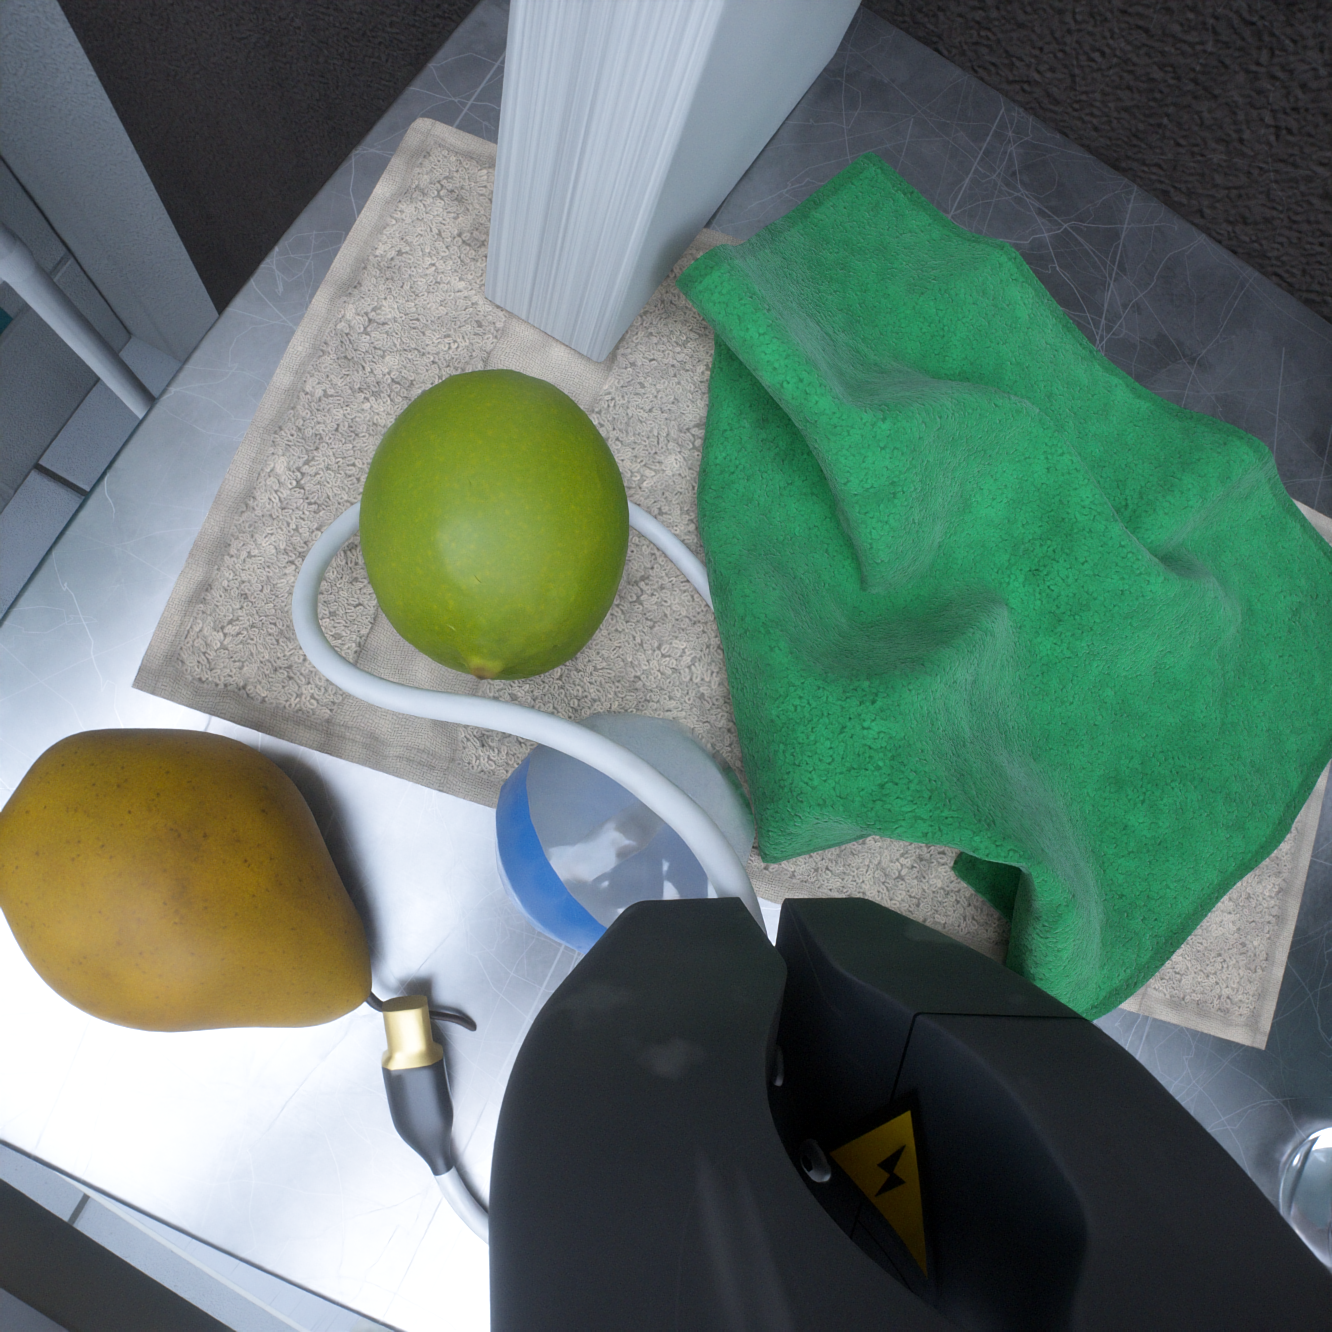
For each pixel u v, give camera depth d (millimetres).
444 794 235
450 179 251
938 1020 97
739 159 242
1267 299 306
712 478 244
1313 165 270
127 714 223
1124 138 294
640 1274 64
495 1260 66
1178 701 270
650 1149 76
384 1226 219
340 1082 221
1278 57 248
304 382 236
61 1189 985
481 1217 217
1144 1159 76
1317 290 308
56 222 868
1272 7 238
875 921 125
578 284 218
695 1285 64
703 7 134
